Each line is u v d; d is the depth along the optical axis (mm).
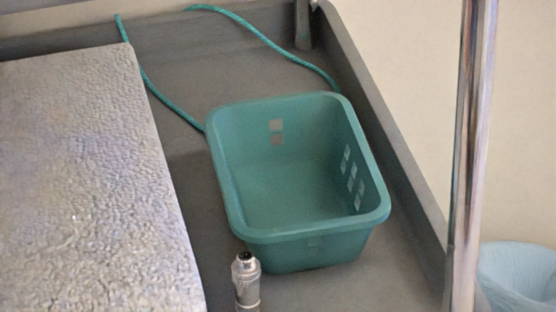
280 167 1087
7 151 1014
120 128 1033
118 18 1186
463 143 800
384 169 1080
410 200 1021
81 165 998
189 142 1121
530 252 1418
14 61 1111
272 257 974
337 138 1071
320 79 1186
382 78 1330
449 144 1400
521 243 1422
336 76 1186
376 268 997
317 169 1084
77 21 1213
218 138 1050
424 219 991
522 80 1373
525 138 1420
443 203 1447
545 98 1394
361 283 985
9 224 948
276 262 979
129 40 1200
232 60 1213
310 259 985
